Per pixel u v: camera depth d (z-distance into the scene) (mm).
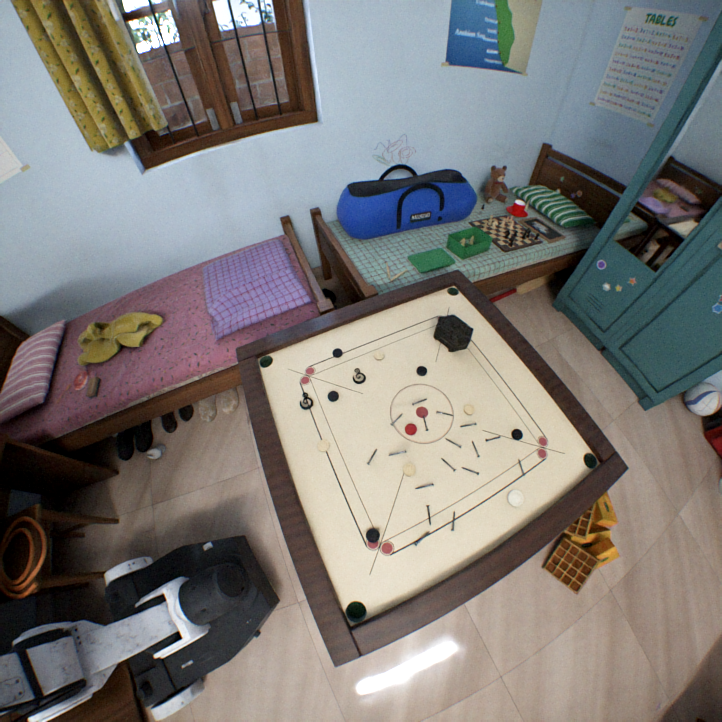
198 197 1095
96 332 936
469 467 595
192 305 1108
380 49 855
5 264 795
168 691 506
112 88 541
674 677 499
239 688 639
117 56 524
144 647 462
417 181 1353
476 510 540
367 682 667
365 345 801
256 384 717
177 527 974
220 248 1359
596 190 1347
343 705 620
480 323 835
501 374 729
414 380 730
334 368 760
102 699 439
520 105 1250
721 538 751
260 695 631
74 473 916
